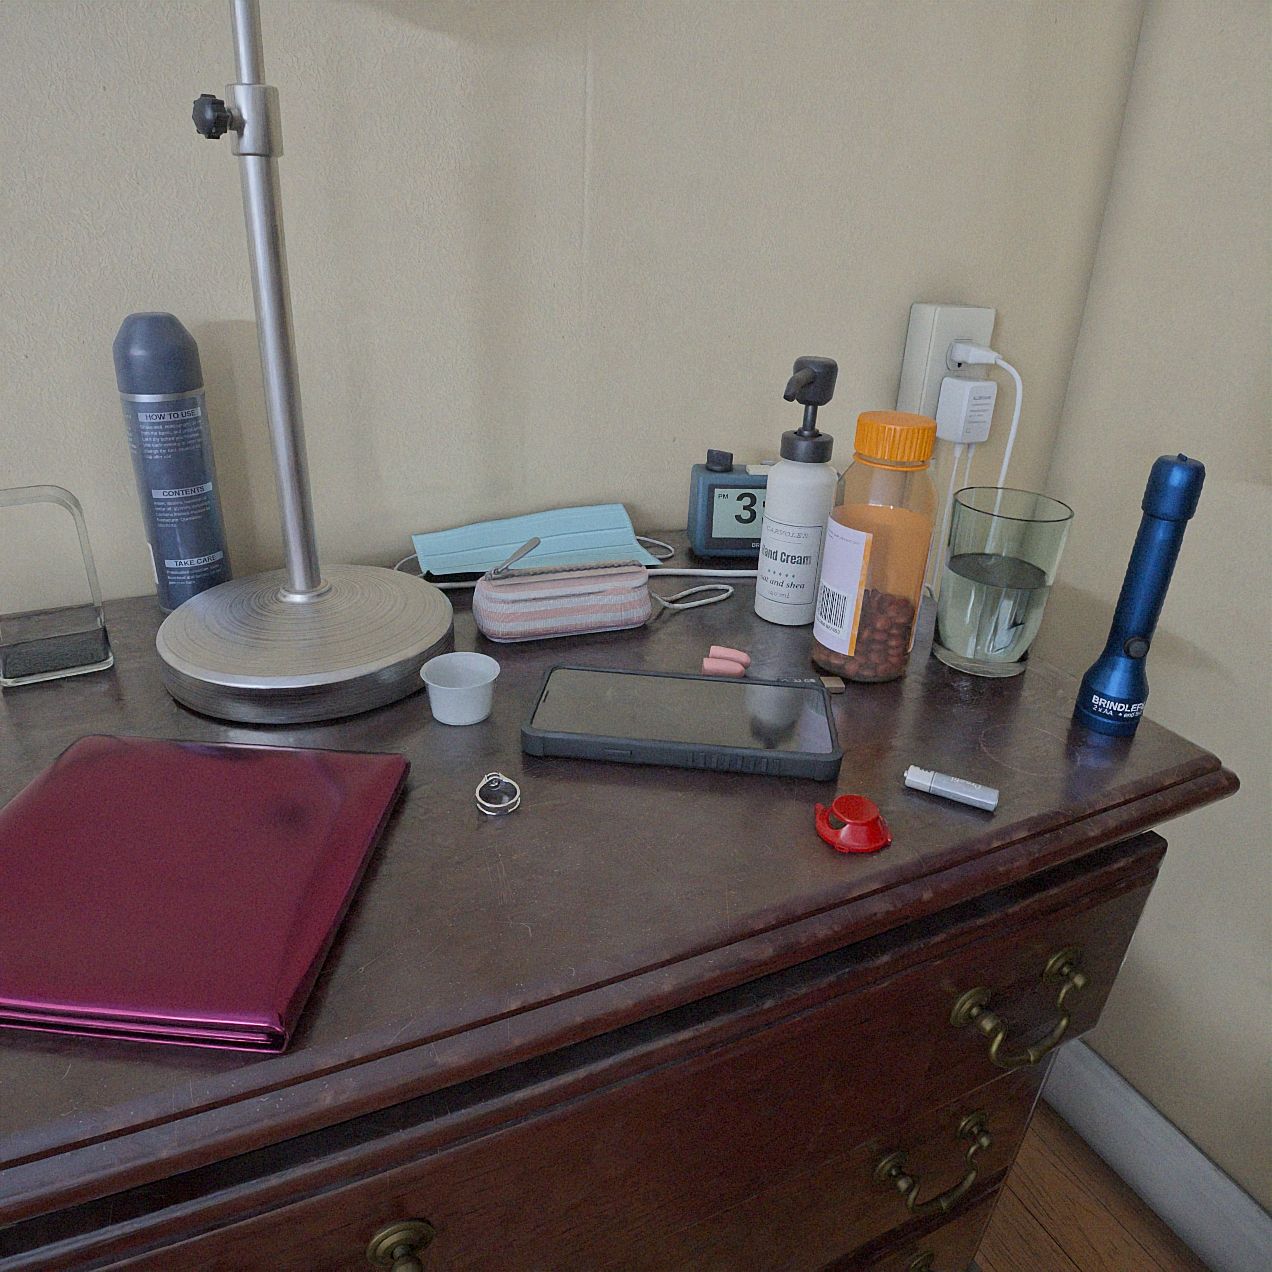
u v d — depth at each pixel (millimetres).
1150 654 892
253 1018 273
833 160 711
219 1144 262
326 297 593
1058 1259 905
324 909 319
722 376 749
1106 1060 1013
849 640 515
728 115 659
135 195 522
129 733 443
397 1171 298
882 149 725
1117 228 847
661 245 679
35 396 541
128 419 518
